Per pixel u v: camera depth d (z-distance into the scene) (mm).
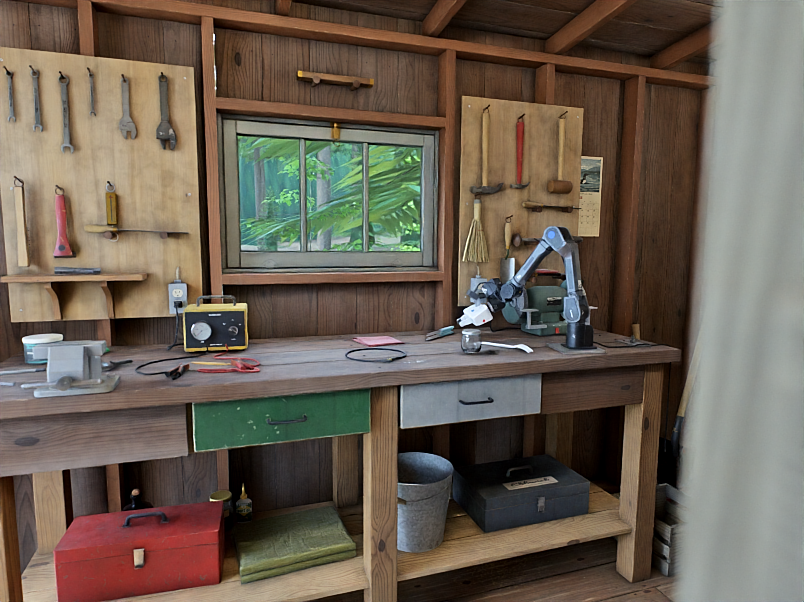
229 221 2022
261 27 1950
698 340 169
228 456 2143
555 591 1942
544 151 2339
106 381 1350
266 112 1960
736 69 154
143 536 1577
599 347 1909
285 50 2039
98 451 1343
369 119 2084
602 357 1778
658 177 2684
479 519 1964
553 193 2377
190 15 1851
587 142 2525
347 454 2091
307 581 1647
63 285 1797
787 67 140
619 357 1802
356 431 1542
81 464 1334
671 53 2467
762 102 147
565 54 2434
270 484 2212
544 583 1987
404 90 2208
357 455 2106
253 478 2186
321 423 1505
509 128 2271
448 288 2277
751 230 151
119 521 1661
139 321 1980
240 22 1907
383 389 1574
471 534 1919
